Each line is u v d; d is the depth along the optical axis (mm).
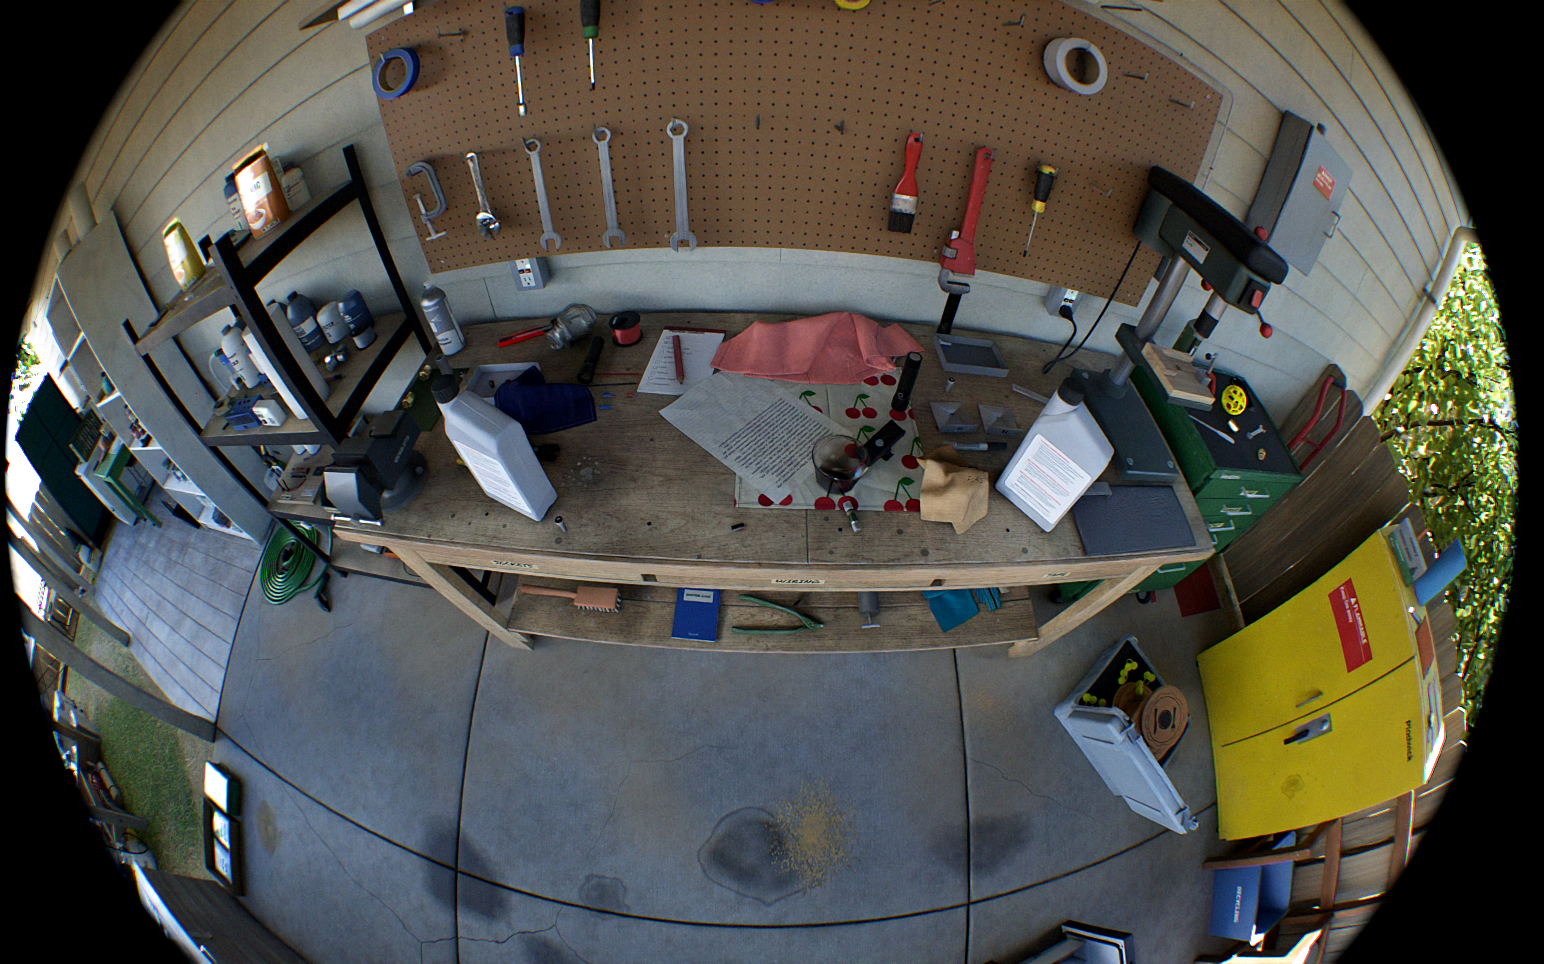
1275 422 1264
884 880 1040
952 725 1346
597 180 783
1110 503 787
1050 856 1020
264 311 507
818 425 880
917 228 866
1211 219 491
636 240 904
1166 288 703
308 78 421
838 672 1466
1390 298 527
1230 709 1062
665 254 991
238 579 1404
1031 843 1062
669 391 918
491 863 983
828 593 1395
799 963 866
